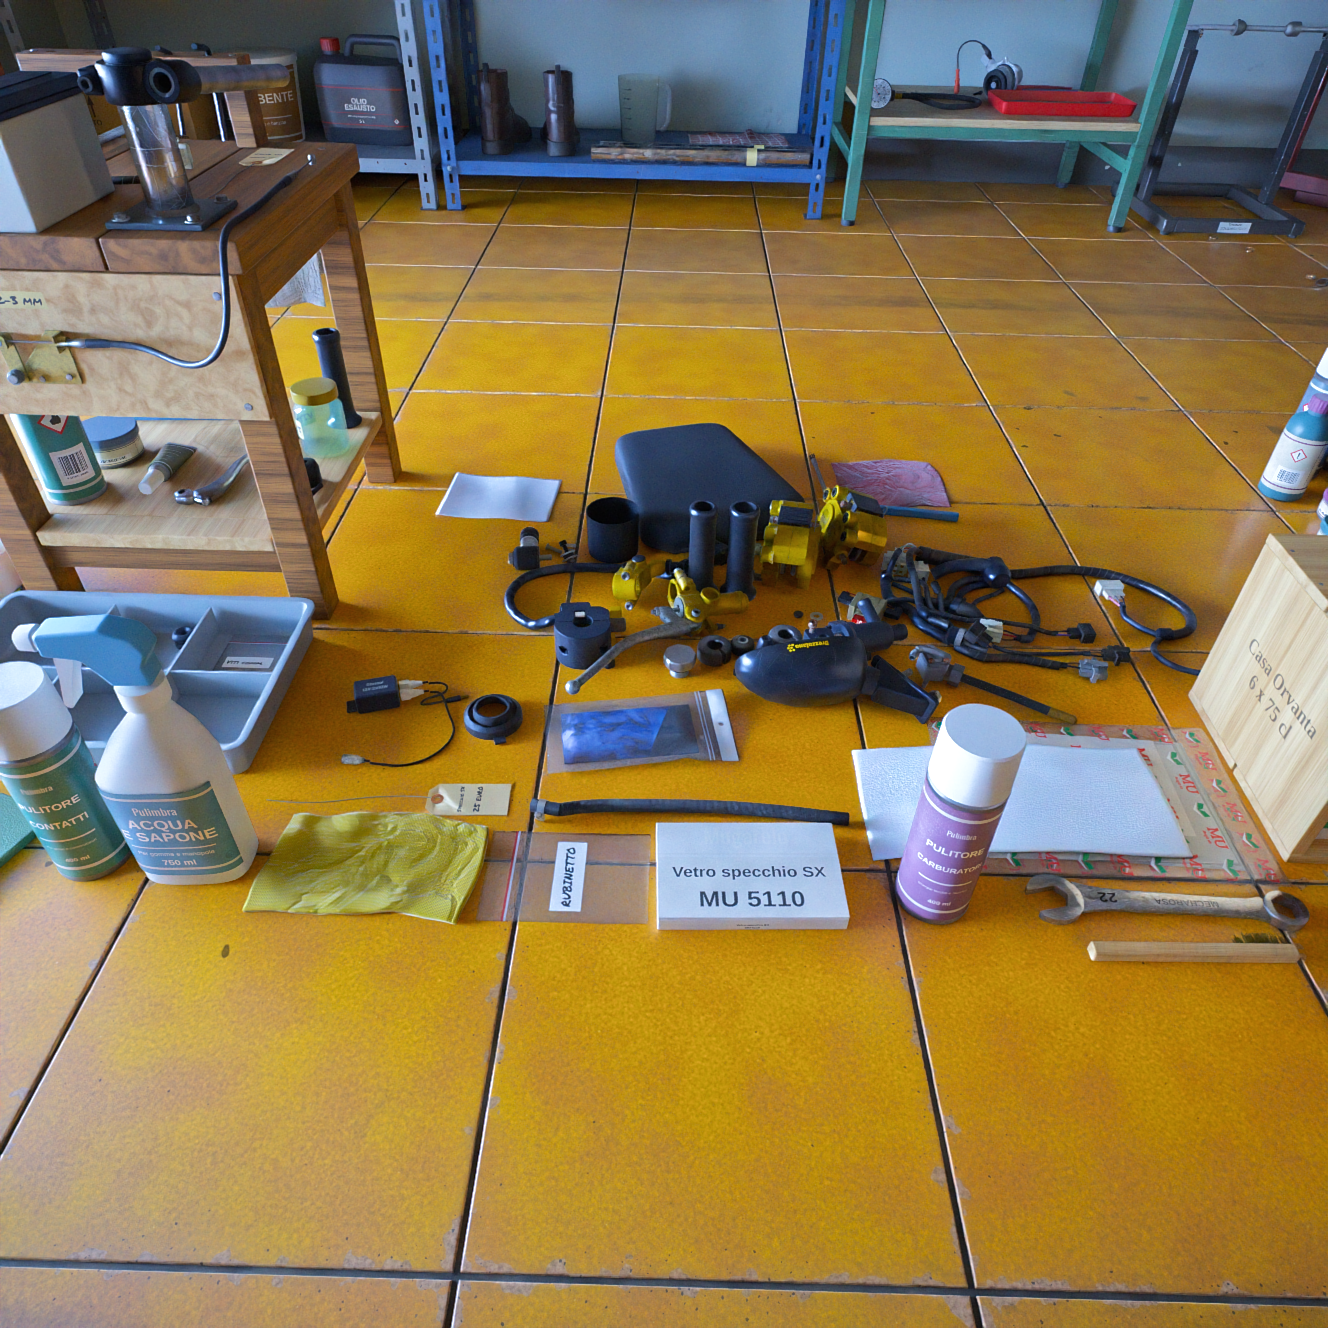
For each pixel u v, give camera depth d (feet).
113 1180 2.144
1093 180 9.287
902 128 7.608
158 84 2.691
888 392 5.485
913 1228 2.096
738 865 2.781
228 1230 2.070
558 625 3.497
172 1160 2.179
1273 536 3.017
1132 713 3.406
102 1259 2.023
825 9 8.441
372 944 2.624
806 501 4.517
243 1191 2.131
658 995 2.520
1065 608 3.890
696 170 7.989
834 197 8.777
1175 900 2.751
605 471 4.708
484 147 8.094
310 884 2.756
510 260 7.208
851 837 2.945
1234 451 4.991
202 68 2.849
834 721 3.347
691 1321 1.955
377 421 4.286
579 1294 1.988
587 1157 2.200
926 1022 2.474
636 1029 2.445
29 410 3.148
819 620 3.798
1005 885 2.815
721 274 7.042
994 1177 2.182
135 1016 2.448
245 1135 2.225
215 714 3.301
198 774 2.503
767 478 4.355
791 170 7.974
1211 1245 2.080
